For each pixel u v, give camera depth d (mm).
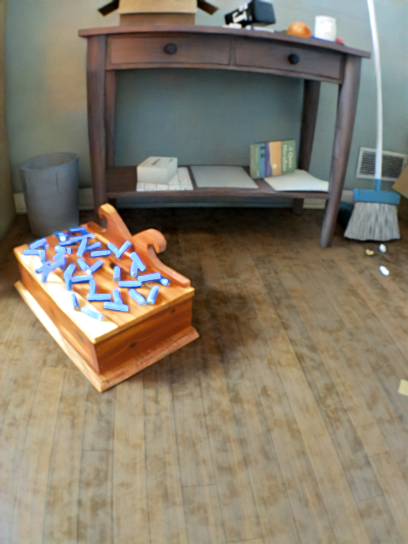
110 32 813
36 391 684
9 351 773
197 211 1527
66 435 603
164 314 788
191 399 705
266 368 785
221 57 924
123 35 854
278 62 945
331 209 1221
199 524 476
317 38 901
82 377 733
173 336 840
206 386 736
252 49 918
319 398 711
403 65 1309
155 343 806
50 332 840
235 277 1099
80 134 1358
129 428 634
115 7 949
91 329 679
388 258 1262
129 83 1278
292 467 571
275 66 952
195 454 594
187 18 911
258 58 935
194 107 1365
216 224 1421
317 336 881
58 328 831
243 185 1204
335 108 1416
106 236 994
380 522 455
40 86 1219
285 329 902
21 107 1250
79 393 694
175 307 805
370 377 758
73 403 670
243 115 1404
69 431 611
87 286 802
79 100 1282
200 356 811
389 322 933
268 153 1264
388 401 694
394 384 735
